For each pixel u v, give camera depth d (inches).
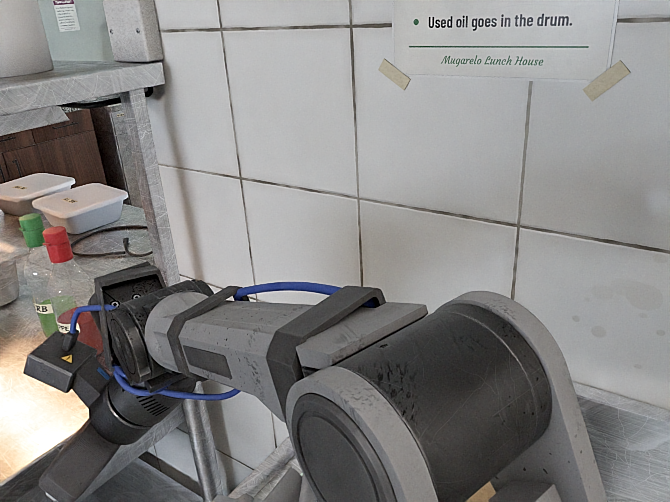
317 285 10.88
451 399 6.67
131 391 17.69
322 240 29.98
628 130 19.63
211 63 29.78
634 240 20.89
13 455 29.40
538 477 8.23
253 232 32.89
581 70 19.70
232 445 43.54
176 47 30.83
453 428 6.52
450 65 22.34
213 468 42.47
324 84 26.19
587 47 19.33
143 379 15.58
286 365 8.59
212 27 28.80
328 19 24.79
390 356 7.09
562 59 19.92
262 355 9.41
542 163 21.78
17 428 31.30
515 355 7.38
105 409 18.67
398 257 27.50
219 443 44.59
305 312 9.53
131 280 18.66
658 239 20.40
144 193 32.80
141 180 32.49
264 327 10.13
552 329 24.19
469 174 23.71
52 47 155.00
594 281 22.35
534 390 7.33
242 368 10.31
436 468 6.28
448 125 23.43
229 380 11.05
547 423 7.65
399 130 24.84
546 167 21.75
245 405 40.34
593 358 23.60
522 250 23.62
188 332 12.50
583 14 19.02
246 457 43.01
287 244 31.63
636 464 23.24
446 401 6.63
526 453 8.27
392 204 26.53
